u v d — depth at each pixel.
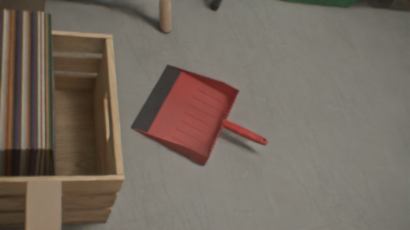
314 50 1.791
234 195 1.425
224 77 1.619
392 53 1.897
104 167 1.231
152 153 1.417
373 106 1.739
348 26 1.902
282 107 1.626
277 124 1.588
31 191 0.755
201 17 1.717
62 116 1.382
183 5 1.721
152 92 1.514
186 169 1.423
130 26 1.613
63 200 1.133
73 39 1.246
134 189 1.351
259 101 1.612
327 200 1.503
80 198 1.138
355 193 1.543
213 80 1.556
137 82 1.518
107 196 1.150
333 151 1.598
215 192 1.413
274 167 1.507
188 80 1.569
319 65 1.762
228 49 1.681
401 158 1.661
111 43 1.255
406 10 2.046
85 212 1.207
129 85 1.505
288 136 1.577
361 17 1.948
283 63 1.720
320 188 1.517
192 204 1.377
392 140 1.688
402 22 2.002
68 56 1.299
